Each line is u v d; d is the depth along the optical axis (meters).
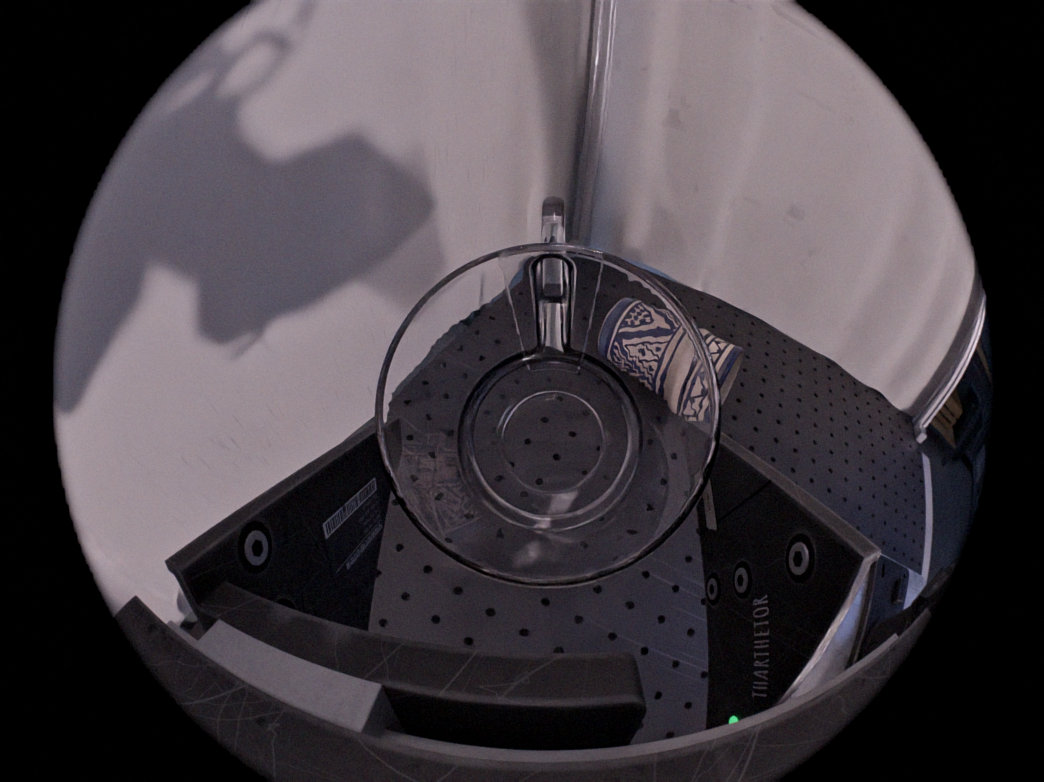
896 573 0.170
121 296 0.088
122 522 0.103
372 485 0.086
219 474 0.179
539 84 0.278
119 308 0.089
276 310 0.185
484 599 0.216
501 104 0.249
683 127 0.330
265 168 0.133
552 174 0.373
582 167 0.408
